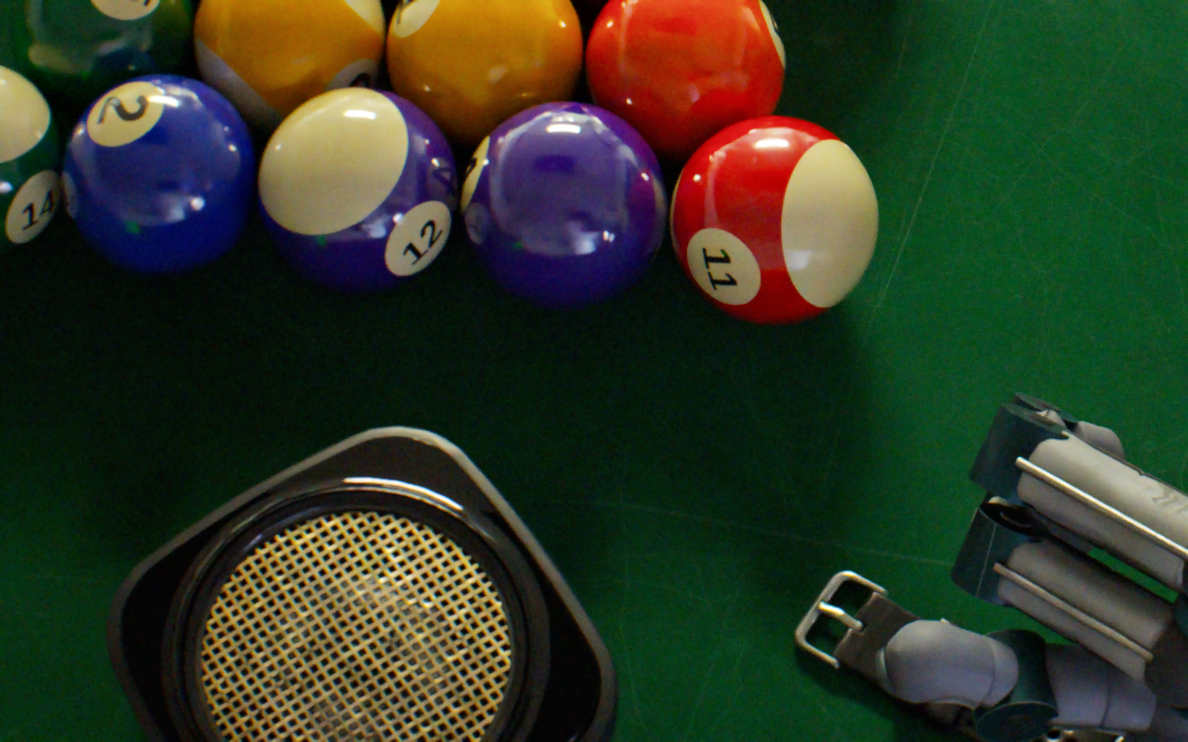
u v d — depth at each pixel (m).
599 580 0.637
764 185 0.645
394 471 0.604
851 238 0.655
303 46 0.663
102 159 0.631
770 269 0.646
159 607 0.575
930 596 0.645
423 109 0.675
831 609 0.636
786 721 0.621
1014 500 0.483
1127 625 0.470
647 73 0.671
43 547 0.621
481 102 0.669
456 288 0.682
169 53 0.673
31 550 0.620
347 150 0.637
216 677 0.572
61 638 0.608
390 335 0.671
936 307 0.696
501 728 0.567
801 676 0.628
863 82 0.737
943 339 0.690
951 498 0.662
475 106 0.670
